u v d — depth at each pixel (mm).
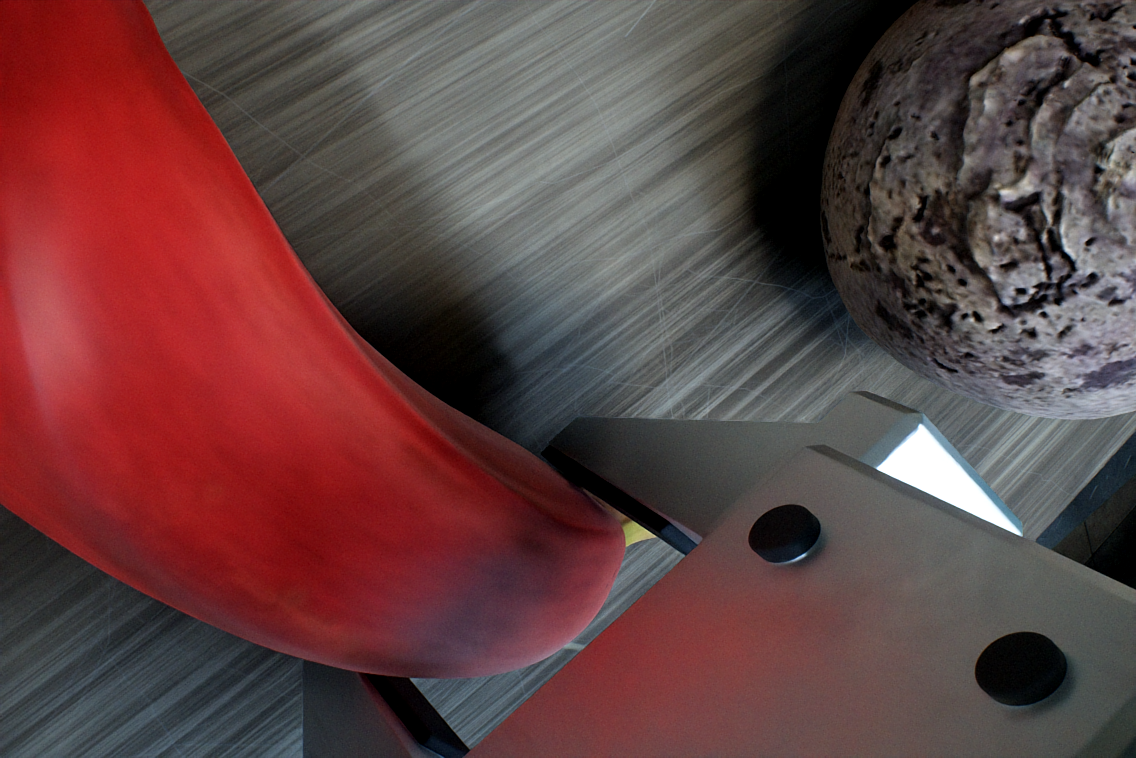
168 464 118
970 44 182
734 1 203
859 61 225
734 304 221
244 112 157
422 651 146
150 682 170
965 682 91
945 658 93
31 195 105
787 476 118
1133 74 171
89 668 164
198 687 175
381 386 130
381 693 166
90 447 112
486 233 185
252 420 122
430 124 175
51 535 130
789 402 237
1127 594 89
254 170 160
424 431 134
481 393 192
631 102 195
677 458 161
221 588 126
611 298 203
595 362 205
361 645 140
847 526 109
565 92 187
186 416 117
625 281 204
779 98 215
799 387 238
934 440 136
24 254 105
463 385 190
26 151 105
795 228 226
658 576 228
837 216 202
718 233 214
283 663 183
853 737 93
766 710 99
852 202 196
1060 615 90
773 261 224
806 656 101
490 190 184
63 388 109
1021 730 85
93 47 112
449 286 184
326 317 125
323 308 125
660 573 228
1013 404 203
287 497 126
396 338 181
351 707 163
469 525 141
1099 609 89
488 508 143
